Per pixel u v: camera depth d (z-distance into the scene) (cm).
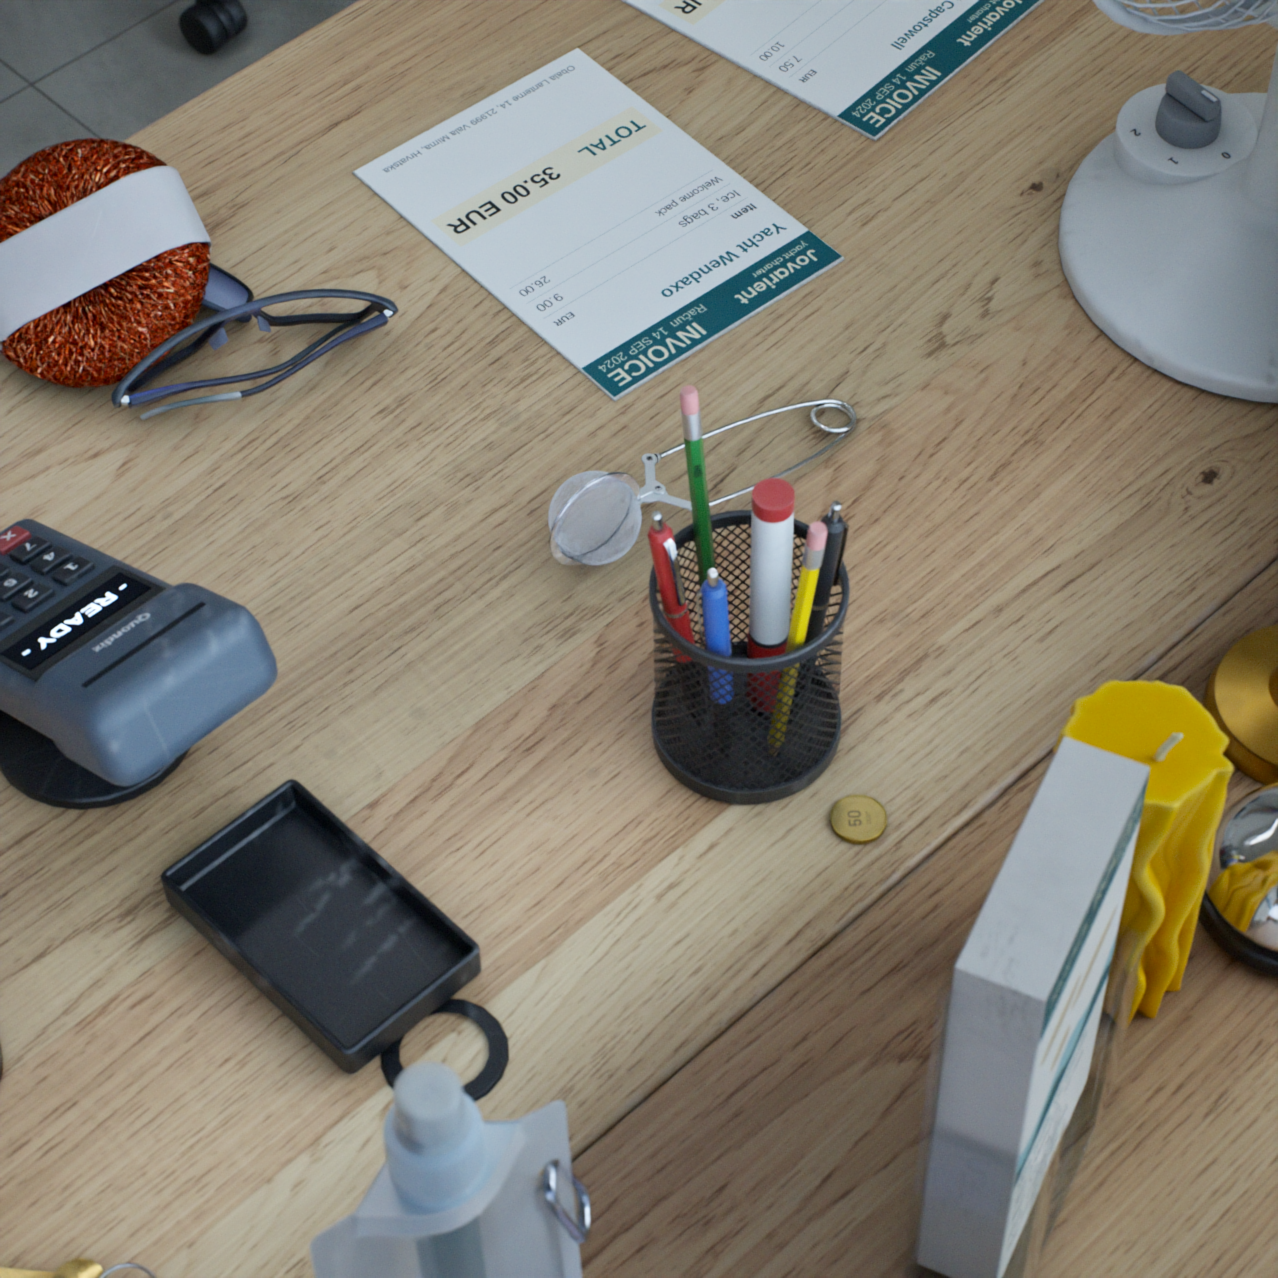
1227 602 131.2
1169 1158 113.7
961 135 150.7
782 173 149.0
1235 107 146.3
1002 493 135.3
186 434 138.1
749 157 149.8
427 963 118.6
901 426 138.0
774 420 138.3
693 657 117.5
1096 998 108.1
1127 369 140.1
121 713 113.4
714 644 117.1
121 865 122.7
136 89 289.6
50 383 140.2
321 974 118.3
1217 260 140.4
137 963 119.7
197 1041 117.4
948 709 127.5
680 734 122.6
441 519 134.6
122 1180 113.5
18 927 120.8
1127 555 132.9
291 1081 116.2
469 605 131.4
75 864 122.8
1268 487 135.3
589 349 141.0
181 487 136.0
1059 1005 97.4
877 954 119.6
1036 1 157.0
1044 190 148.0
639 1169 113.6
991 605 131.1
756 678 125.0
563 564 132.8
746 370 140.3
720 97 152.7
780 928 120.5
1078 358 140.6
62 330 137.7
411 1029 117.6
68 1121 115.1
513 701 128.0
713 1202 112.7
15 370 140.8
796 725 126.6
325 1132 114.7
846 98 152.2
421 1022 117.8
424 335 142.0
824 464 136.5
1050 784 98.8
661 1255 111.3
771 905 121.2
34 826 124.0
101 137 285.2
